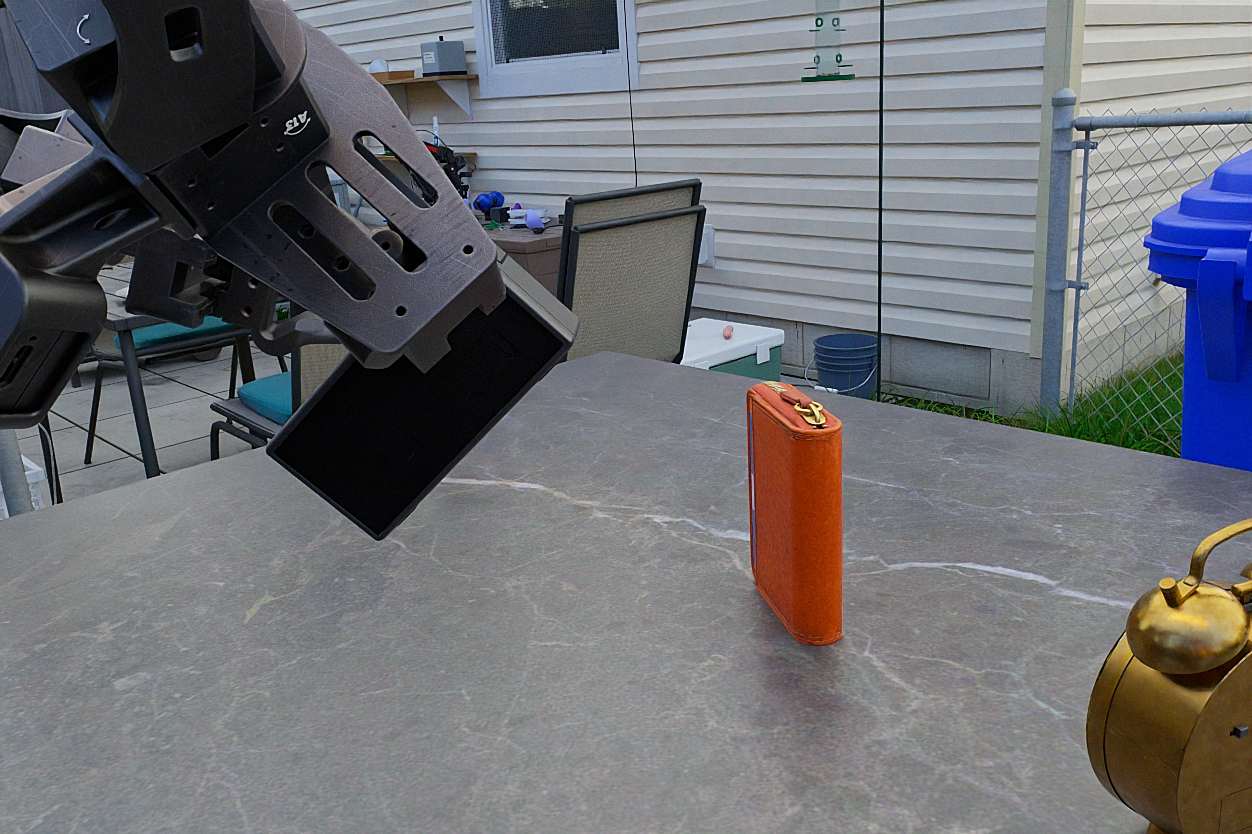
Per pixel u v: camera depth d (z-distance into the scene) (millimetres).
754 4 4071
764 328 3525
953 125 3605
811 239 4155
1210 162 4197
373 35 5977
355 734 551
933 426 968
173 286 402
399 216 294
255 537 812
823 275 4148
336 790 507
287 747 543
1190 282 987
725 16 4184
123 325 2480
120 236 268
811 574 597
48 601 725
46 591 740
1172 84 3826
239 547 795
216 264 434
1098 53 3399
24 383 267
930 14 3572
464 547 771
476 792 499
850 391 3835
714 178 4435
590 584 701
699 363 3238
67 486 3592
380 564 751
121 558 788
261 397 2689
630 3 4522
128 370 2564
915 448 915
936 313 3835
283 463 497
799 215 4161
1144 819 455
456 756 527
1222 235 944
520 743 535
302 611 688
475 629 651
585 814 479
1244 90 4331
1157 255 1006
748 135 4242
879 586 674
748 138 4246
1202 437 1043
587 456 945
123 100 229
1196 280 980
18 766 541
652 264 2729
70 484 3610
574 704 566
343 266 311
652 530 780
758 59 4128
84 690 609
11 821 499
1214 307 911
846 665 587
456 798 496
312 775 519
